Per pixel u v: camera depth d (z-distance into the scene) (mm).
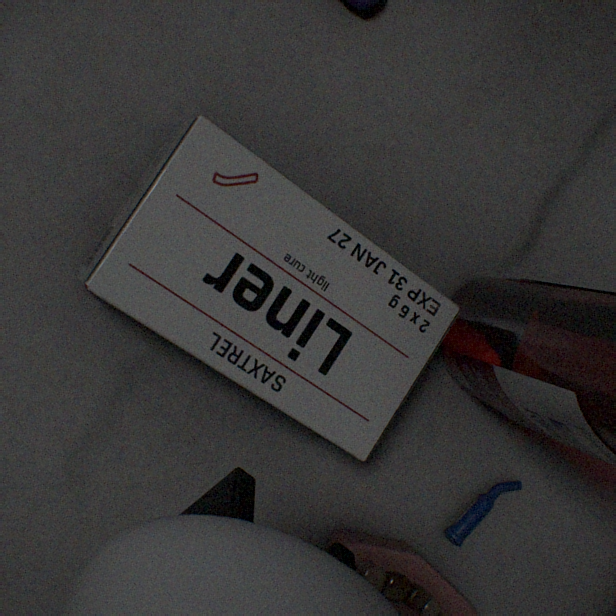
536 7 318
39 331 272
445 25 306
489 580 341
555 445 344
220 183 249
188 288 250
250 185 252
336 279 265
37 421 275
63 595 284
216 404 294
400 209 309
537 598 350
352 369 270
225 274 253
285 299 260
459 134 313
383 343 273
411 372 277
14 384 271
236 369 257
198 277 250
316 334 265
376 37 298
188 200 246
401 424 319
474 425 330
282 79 289
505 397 284
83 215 272
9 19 258
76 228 272
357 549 300
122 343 281
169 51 275
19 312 269
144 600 121
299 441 306
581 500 351
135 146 275
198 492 296
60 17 263
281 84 289
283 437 304
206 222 249
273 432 302
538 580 349
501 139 319
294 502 308
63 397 277
